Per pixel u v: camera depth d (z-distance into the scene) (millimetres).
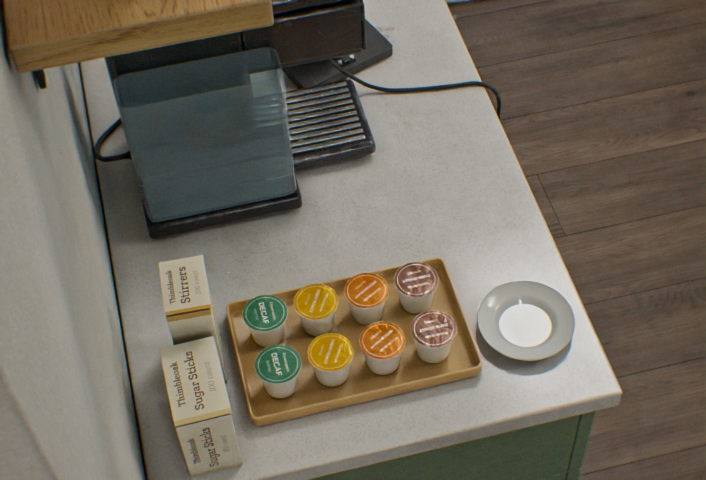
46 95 1141
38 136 1000
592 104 2834
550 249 1449
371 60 1643
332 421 1315
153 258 1461
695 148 2739
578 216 2629
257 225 1487
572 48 2951
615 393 1326
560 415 1332
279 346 1320
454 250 1453
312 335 1381
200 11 912
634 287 2509
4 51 902
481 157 1543
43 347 768
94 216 1382
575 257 2562
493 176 1523
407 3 1727
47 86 1170
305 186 1523
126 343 1387
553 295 1390
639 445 2286
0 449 665
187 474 1282
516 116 2818
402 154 1551
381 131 1576
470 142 1559
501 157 1542
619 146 2750
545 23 3009
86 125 1573
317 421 1316
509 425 1321
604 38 2969
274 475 1279
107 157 1520
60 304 901
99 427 975
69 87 1434
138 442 1301
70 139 1293
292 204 1480
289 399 1331
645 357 2404
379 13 1716
